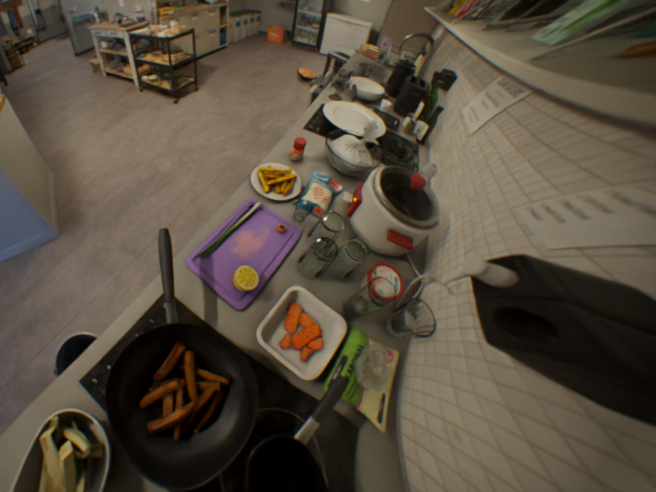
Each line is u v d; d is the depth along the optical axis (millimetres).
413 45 1659
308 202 664
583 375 206
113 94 3233
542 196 313
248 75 3420
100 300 1367
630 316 216
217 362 411
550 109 386
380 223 496
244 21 4481
